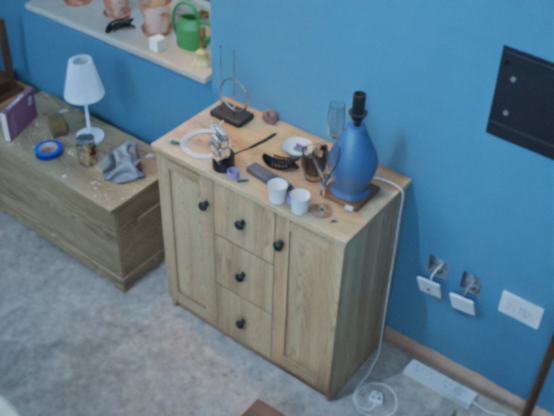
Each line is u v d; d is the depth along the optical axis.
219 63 2.851
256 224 2.539
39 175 3.182
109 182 3.046
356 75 2.486
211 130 2.725
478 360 2.782
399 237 2.714
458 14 2.147
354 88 2.518
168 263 3.000
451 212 2.523
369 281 2.640
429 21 2.218
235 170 2.533
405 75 2.368
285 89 2.712
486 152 2.322
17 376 2.863
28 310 3.126
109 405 2.781
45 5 3.373
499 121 2.237
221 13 2.717
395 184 2.503
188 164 2.585
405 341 2.976
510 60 2.099
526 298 2.501
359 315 2.698
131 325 3.086
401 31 2.296
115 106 3.396
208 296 2.938
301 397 2.841
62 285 3.244
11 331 3.034
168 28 3.165
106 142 3.257
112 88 3.344
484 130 2.288
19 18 3.533
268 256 2.584
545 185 2.247
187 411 2.776
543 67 2.047
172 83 3.075
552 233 2.314
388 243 2.643
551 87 2.077
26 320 3.083
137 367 2.923
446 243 2.603
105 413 2.753
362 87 2.496
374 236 2.503
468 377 2.856
